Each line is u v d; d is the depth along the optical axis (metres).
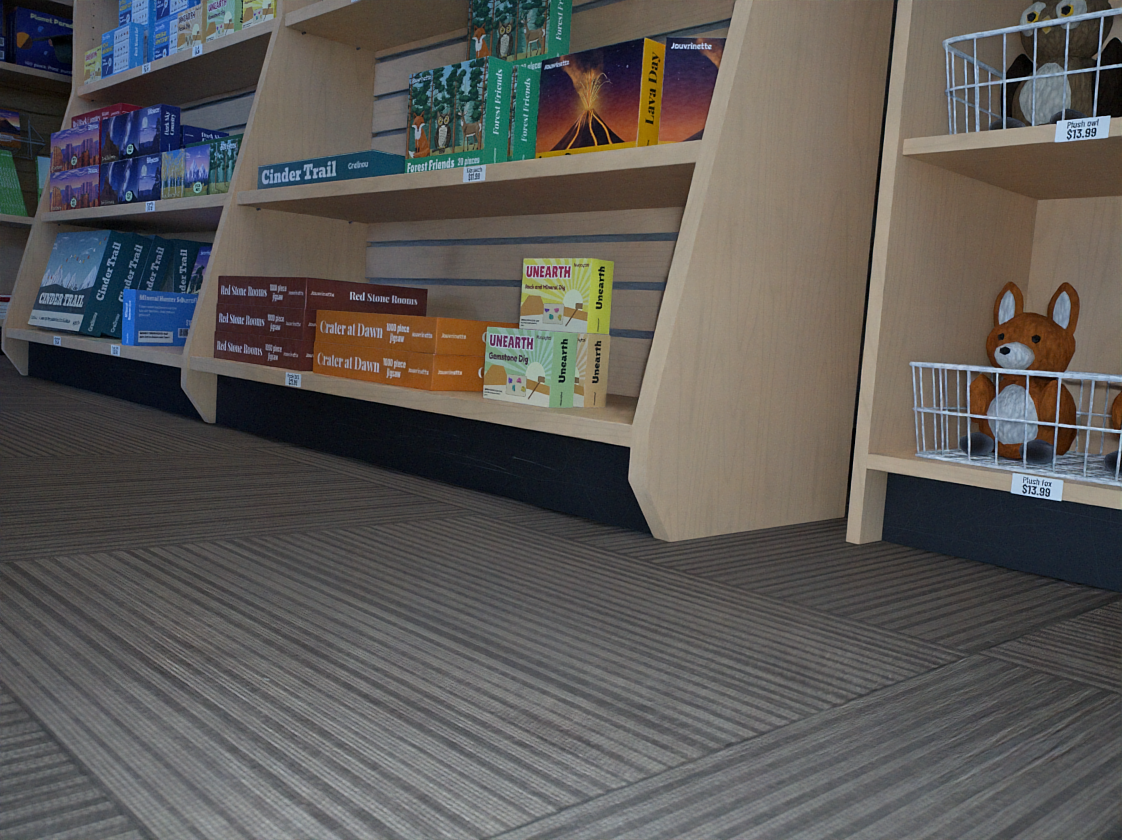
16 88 3.938
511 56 1.586
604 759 0.543
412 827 0.457
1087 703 0.689
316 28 1.989
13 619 0.712
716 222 1.124
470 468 1.405
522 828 0.463
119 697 0.585
